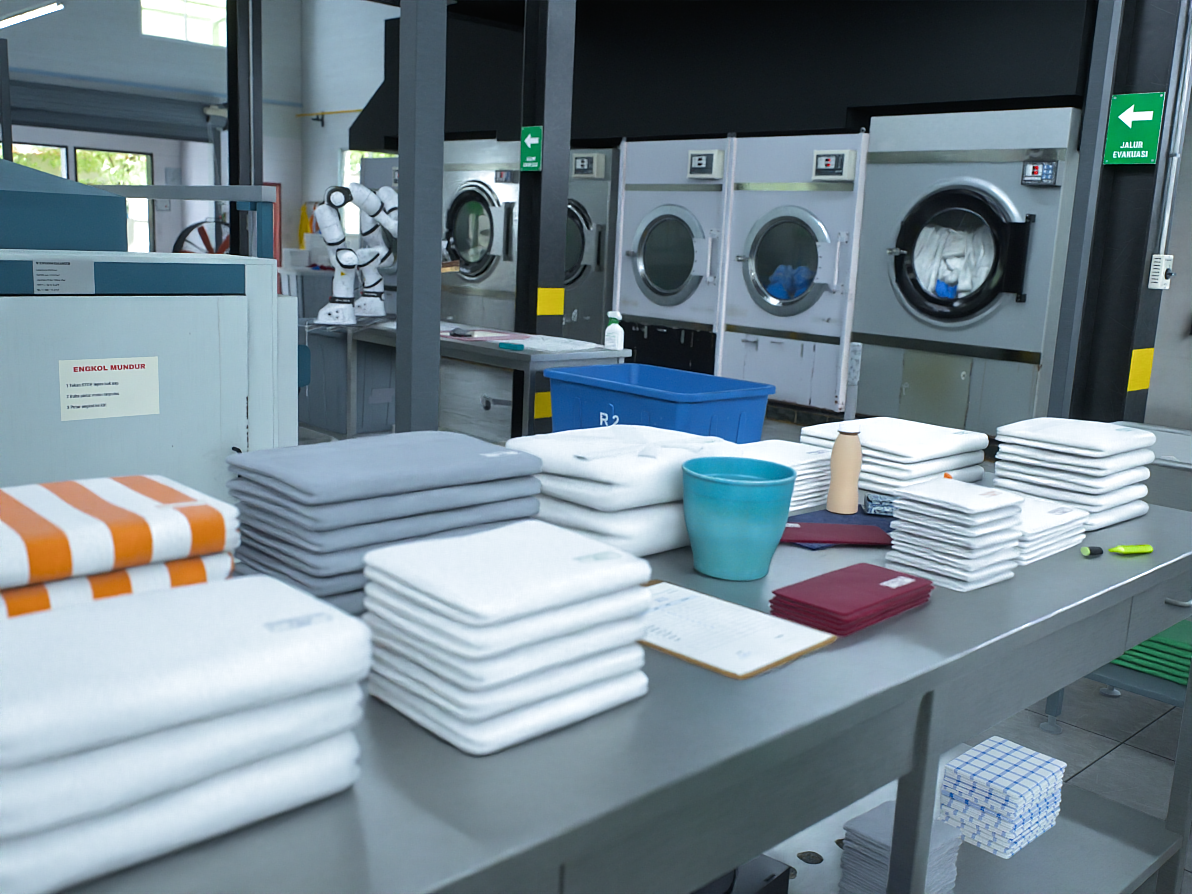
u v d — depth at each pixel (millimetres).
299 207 19360
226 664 924
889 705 1352
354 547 1488
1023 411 7597
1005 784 2258
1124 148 3957
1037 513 1998
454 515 1580
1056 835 2350
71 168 18210
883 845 2022
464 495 1576
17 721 814
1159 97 3857
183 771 902
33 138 17747
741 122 9091
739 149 9103
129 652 927
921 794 1500
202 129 17904
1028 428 2244
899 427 2595
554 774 1085
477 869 921
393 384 6704
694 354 9672
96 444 3002
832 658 1425
